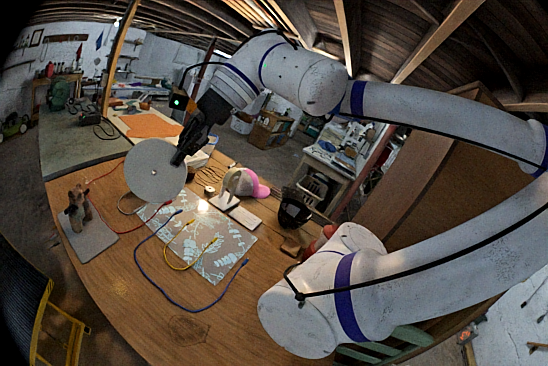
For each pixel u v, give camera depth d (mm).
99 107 1024
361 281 223
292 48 254
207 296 441
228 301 459
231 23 1313
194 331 343
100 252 341
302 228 1066
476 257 140
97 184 494
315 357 245
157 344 267
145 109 1387
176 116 3593
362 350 884
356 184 2190
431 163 545
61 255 641
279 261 678
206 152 1229
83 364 270
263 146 4258
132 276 361
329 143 3231
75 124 625
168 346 278
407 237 596
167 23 1706
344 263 267
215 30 1900
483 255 134
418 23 533
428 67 879
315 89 241
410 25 590
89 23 1023
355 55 1226
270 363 352
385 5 542
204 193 918
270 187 1299
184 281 442
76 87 1634
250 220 898
